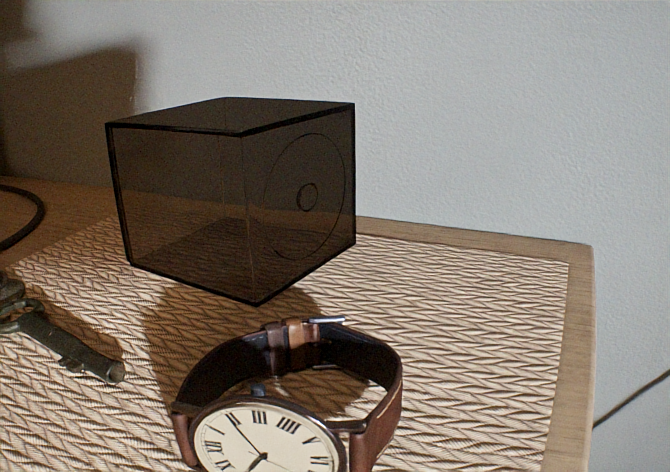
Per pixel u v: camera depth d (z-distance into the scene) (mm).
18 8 367
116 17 334
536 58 251
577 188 269
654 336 281
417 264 248
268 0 291
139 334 193
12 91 405
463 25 258
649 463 314
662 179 248
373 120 298
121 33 338
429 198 305
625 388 301
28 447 130
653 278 269
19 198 370
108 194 370
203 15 310
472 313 205
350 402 157
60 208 344
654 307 275
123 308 212
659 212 255
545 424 142
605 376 304
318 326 169
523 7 242
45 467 123
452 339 189
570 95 251
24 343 183
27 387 157
